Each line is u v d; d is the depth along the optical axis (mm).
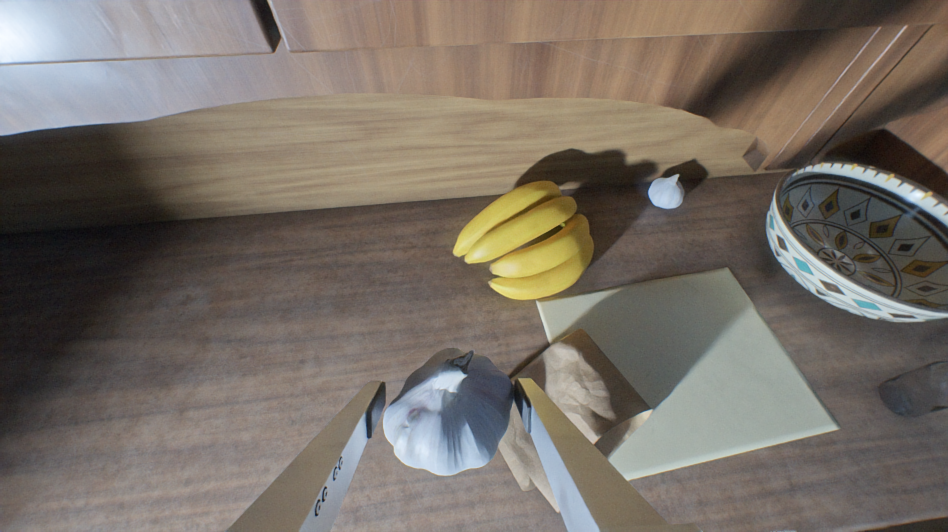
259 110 444
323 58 141
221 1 104
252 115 447
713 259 533
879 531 887
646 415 388
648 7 120
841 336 465
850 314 484
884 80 181
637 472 374
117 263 515
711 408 412
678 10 122
